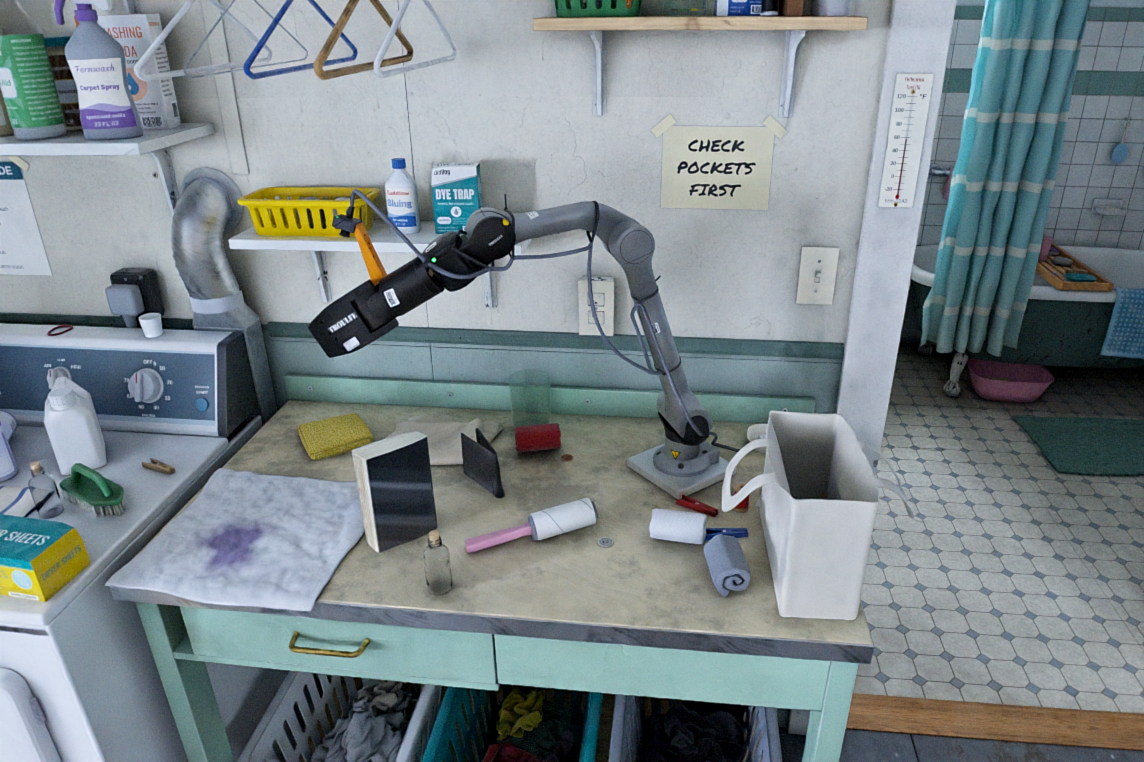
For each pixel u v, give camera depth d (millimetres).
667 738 1767
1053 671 2214
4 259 1748
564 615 1156
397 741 1733
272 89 1514
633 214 1533
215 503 1417
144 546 1363
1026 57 2940
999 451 3305
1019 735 2017
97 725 1259
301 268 1669
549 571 1246
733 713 1796
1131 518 2863
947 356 4189
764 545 1299
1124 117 3731
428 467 1299
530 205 1550
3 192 1677
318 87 1502
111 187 1643
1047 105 2958
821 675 1171
